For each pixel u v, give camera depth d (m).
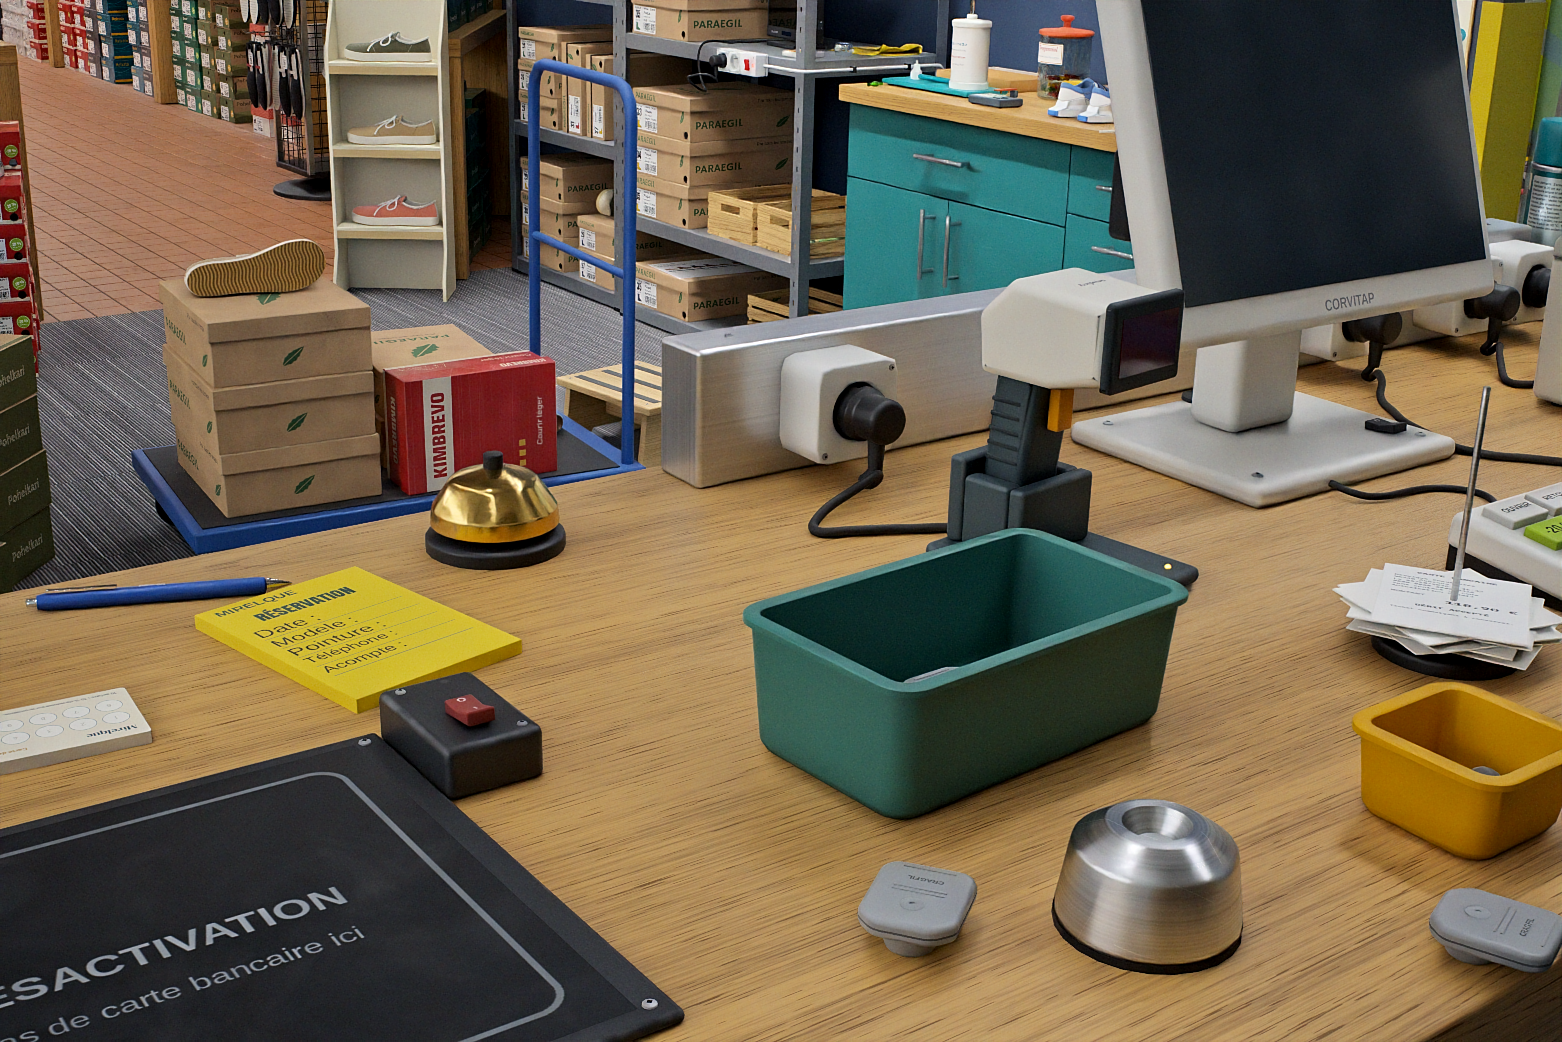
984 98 4.164
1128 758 0.871
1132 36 1.140
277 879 0.738
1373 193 1.266
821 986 0.688
